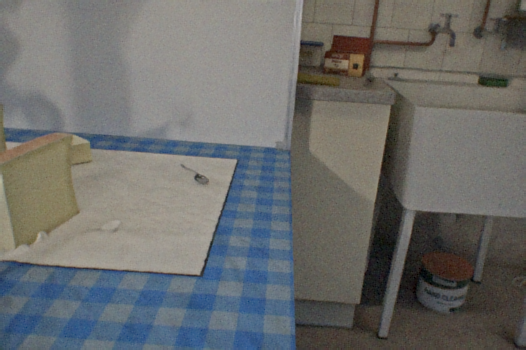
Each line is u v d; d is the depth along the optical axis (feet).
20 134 3.826
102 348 1.604
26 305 1.790
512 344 5.455
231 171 3.326
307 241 4.922
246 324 1.769
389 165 5.398
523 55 6.032
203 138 3.963
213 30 3.652
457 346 5.364
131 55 3.741
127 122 3.936
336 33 5.985
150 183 3.013
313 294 5.149
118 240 2.297
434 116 4.360
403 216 4.909
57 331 1.667
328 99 4.299
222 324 1.760
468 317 5.895
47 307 1.788
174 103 3.865
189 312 1.814
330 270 5.038
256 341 1.686
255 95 3.818
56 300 1.832
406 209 4.834
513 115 4.338
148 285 1.964
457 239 7.016
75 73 3.807
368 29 5.960
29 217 2.168
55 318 1.732
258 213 2.695
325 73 5.178
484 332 5.633
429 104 5.892
